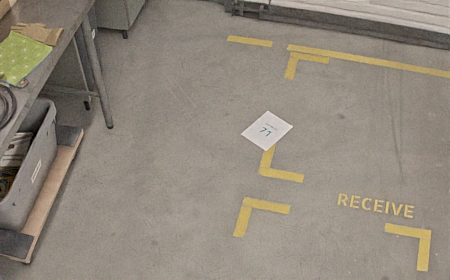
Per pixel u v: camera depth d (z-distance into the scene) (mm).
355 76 3473
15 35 2469
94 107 3384
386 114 3291
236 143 3198
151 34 3743
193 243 2840
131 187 3045
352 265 2740
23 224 2760
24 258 2647
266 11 3728
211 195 3003
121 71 3552
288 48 3628
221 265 2765
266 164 3107
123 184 3058
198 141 3213
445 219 2868
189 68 3548
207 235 2865
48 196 2882
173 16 3842
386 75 3473
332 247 2803
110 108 3375
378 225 2865
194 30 3752
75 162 3151
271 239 2841
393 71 3492
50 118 2795
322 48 3623
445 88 3401
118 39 3726
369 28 3673
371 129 3229
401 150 3137
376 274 2706
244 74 3505
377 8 3552
